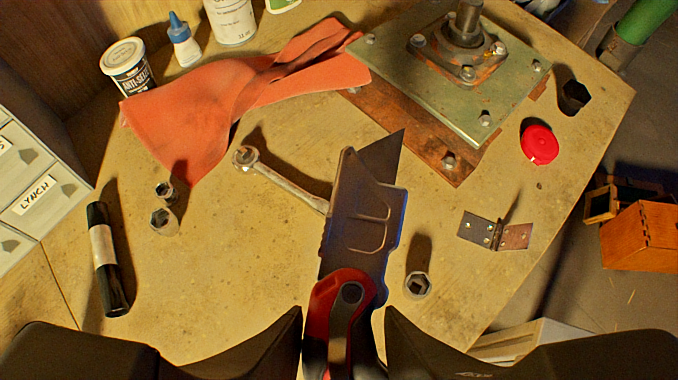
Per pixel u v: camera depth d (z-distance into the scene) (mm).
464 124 361
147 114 441
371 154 150
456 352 84
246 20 480
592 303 1154
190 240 383
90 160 436
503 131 427
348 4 541
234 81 437
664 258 1034
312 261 369
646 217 998
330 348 129
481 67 381
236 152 409
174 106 435
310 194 385
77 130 461
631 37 486
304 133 435
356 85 445
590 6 985
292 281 361
